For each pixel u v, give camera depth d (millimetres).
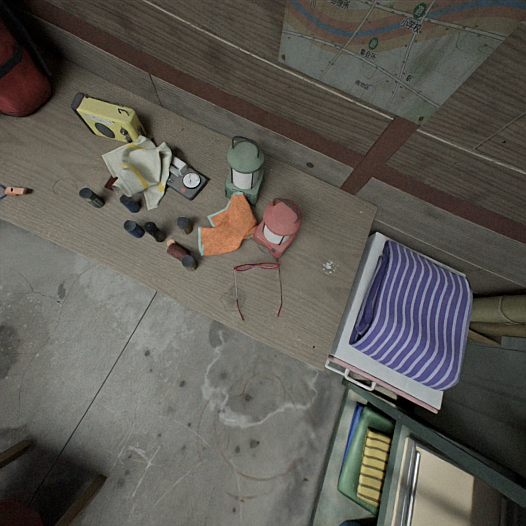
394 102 471
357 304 788
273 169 764
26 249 1389
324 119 576
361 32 401
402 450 842
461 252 806
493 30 345
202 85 641
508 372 1021
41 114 732
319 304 664
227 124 738
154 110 778
